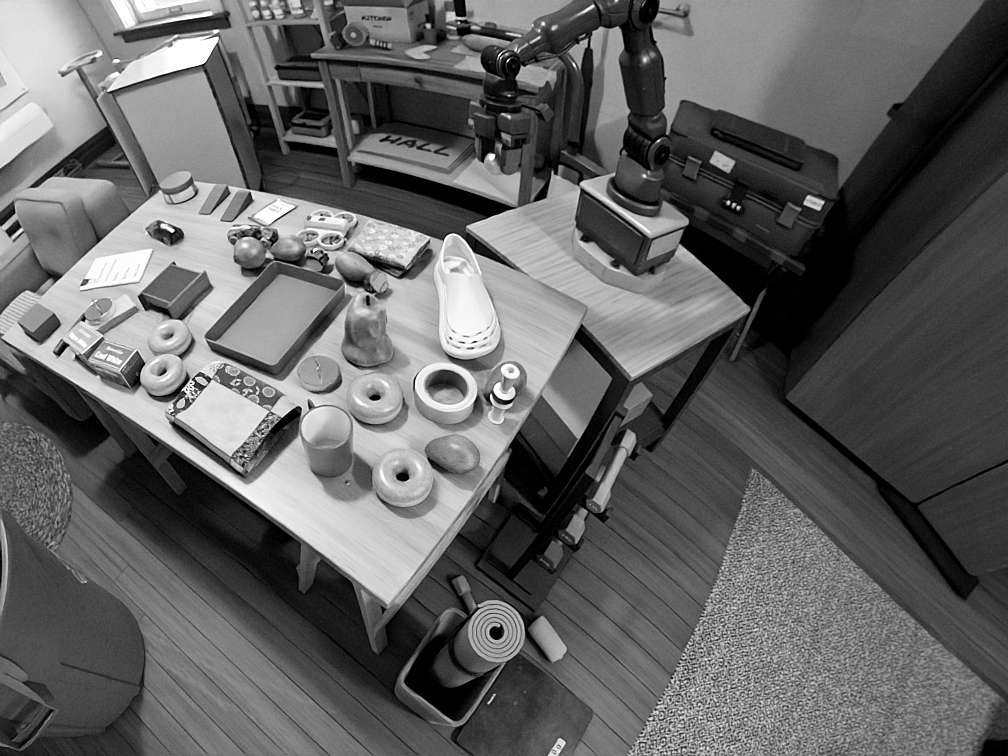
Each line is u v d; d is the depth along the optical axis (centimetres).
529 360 64.7
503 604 67.1
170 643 156.1
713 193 58.2
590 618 103.4
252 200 105.8
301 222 96.1
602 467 79.6
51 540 190.3
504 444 63.3
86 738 157.1
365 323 69.7
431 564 108.8
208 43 140.3
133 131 170.2
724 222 60.7
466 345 66.1
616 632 98.5
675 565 93.1
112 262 117.5
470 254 66.7
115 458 191.0
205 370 86.3
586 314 67.9
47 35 217.4
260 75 175.8
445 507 65.0
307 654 136.9
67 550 185.8
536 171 129.5
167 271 100.7
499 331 66.0
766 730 63.5
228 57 185.1
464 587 119.9
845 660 50.6
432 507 65.9
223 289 98.1
